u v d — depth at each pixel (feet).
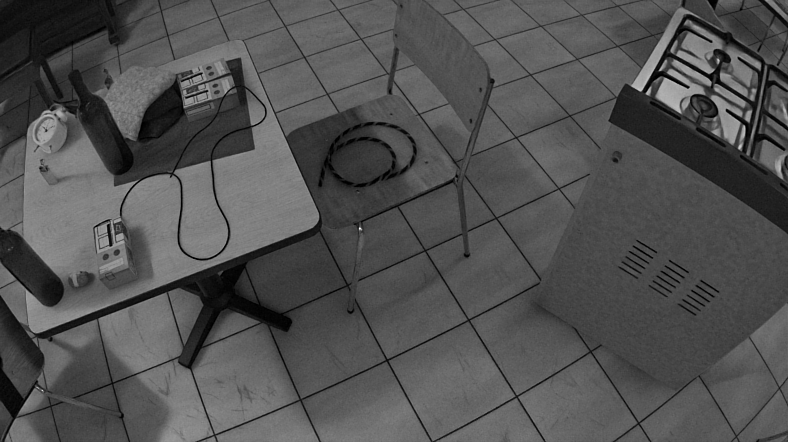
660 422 4.903
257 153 3.864
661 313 4.284
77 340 5.412
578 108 7.580
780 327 5.423
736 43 3.907
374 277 5.987
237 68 4.433
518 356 5.426
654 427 4.877
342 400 5.161
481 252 6.173
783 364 5.115
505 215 6.474
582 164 6.953
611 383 5.206
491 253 6.164
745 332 3.672
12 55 6.101
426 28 4.613
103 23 8.772
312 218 3.530
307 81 7.890
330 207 4.759
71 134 4.028
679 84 3.412
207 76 4.146
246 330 5.592
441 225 6.392
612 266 4.333
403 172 4.962
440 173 4.969
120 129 3.881
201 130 3.993
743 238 3.163
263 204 3.596
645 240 3.865
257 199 3.620
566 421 4.990
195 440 4.846
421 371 5.346
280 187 3.680
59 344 5.359
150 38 8.711
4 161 7.078
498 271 6.026
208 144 3.918
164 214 3.545
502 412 5.075
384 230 6.351
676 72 3.704
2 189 6.735
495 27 8.708
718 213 3.203
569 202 6.587
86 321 3.112
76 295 3.152
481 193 6.668
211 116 4.092
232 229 3.477
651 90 3.519
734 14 9.565
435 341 5.540
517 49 8.362
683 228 3.516
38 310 3.064
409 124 5.339
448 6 9.061
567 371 5.310
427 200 6.606
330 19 8.831
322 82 7.872
